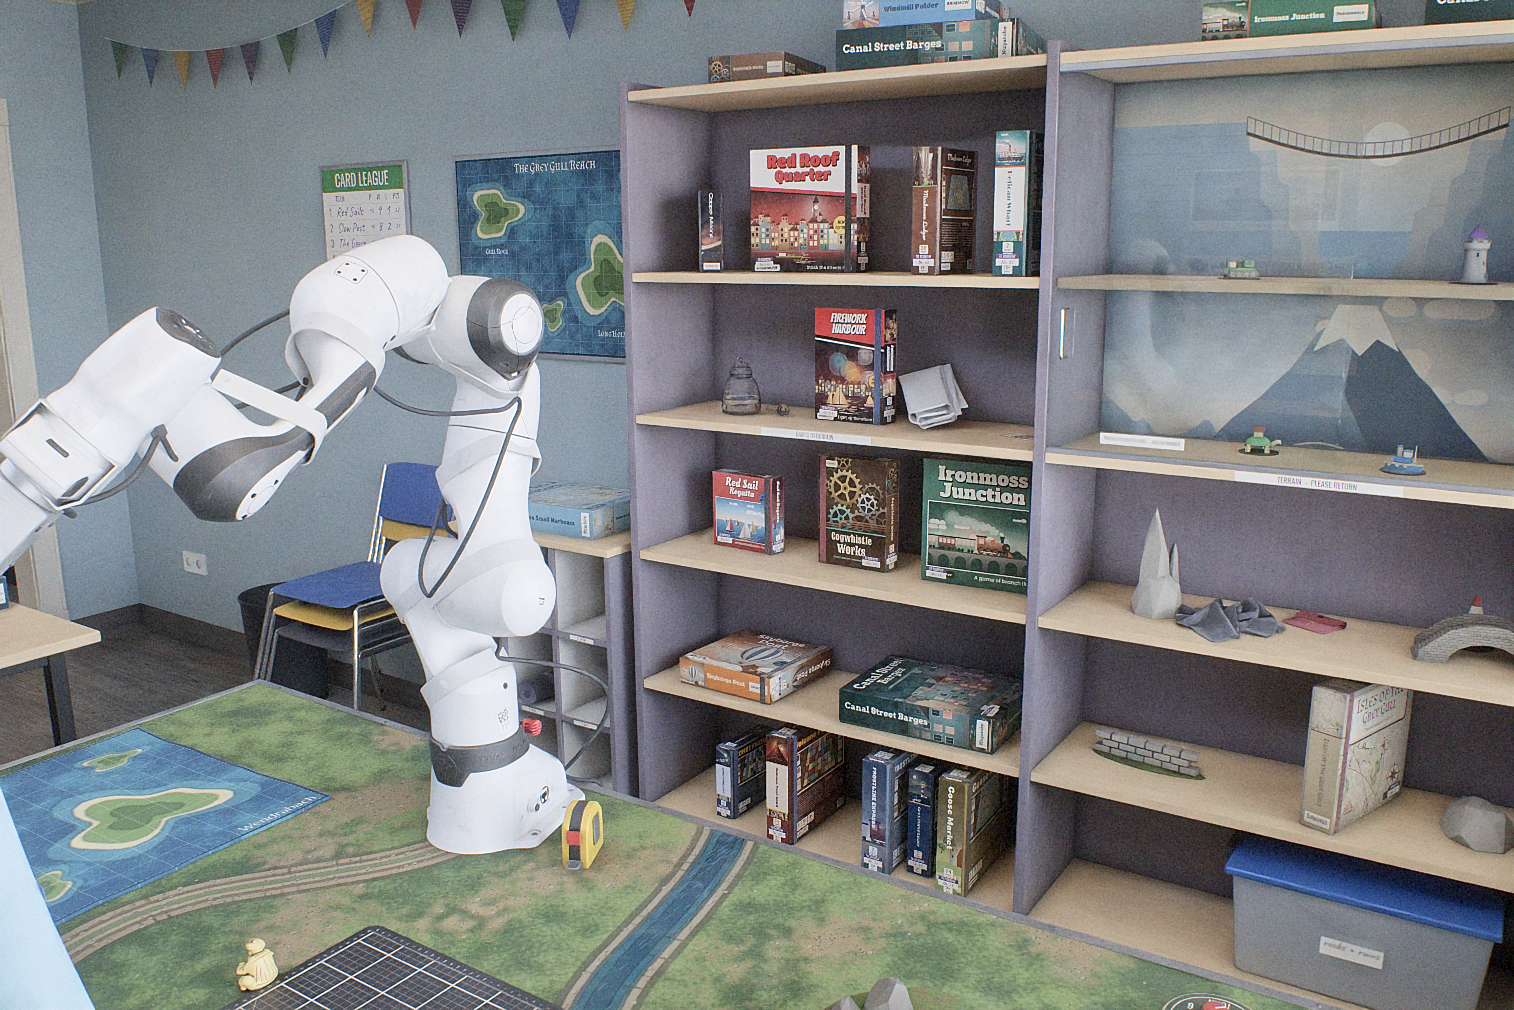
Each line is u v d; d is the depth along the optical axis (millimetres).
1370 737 2408
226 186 4500
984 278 2545
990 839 2987
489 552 1448
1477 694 2164
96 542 5199
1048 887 2909
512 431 1441
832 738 3248
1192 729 2829
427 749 1847
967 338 2964
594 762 3582
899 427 2892
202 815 1622
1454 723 2510
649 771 3356
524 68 3597
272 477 1153
